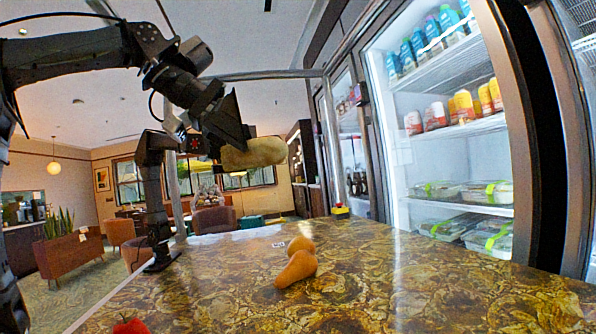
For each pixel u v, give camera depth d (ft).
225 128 1.021
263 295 1.381
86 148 14.960
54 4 2.471
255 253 2.296
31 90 4.843
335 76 4.362
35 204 7.730
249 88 8.418
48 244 5.594
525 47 1.133
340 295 1.262
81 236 8.172
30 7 2.038
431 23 2.092
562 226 1.256
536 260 1.105
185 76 0.976
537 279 0.749
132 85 8.048
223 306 1.257
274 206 18.986
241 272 1.810
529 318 0.549
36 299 4.340
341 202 3.484
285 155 1.080
